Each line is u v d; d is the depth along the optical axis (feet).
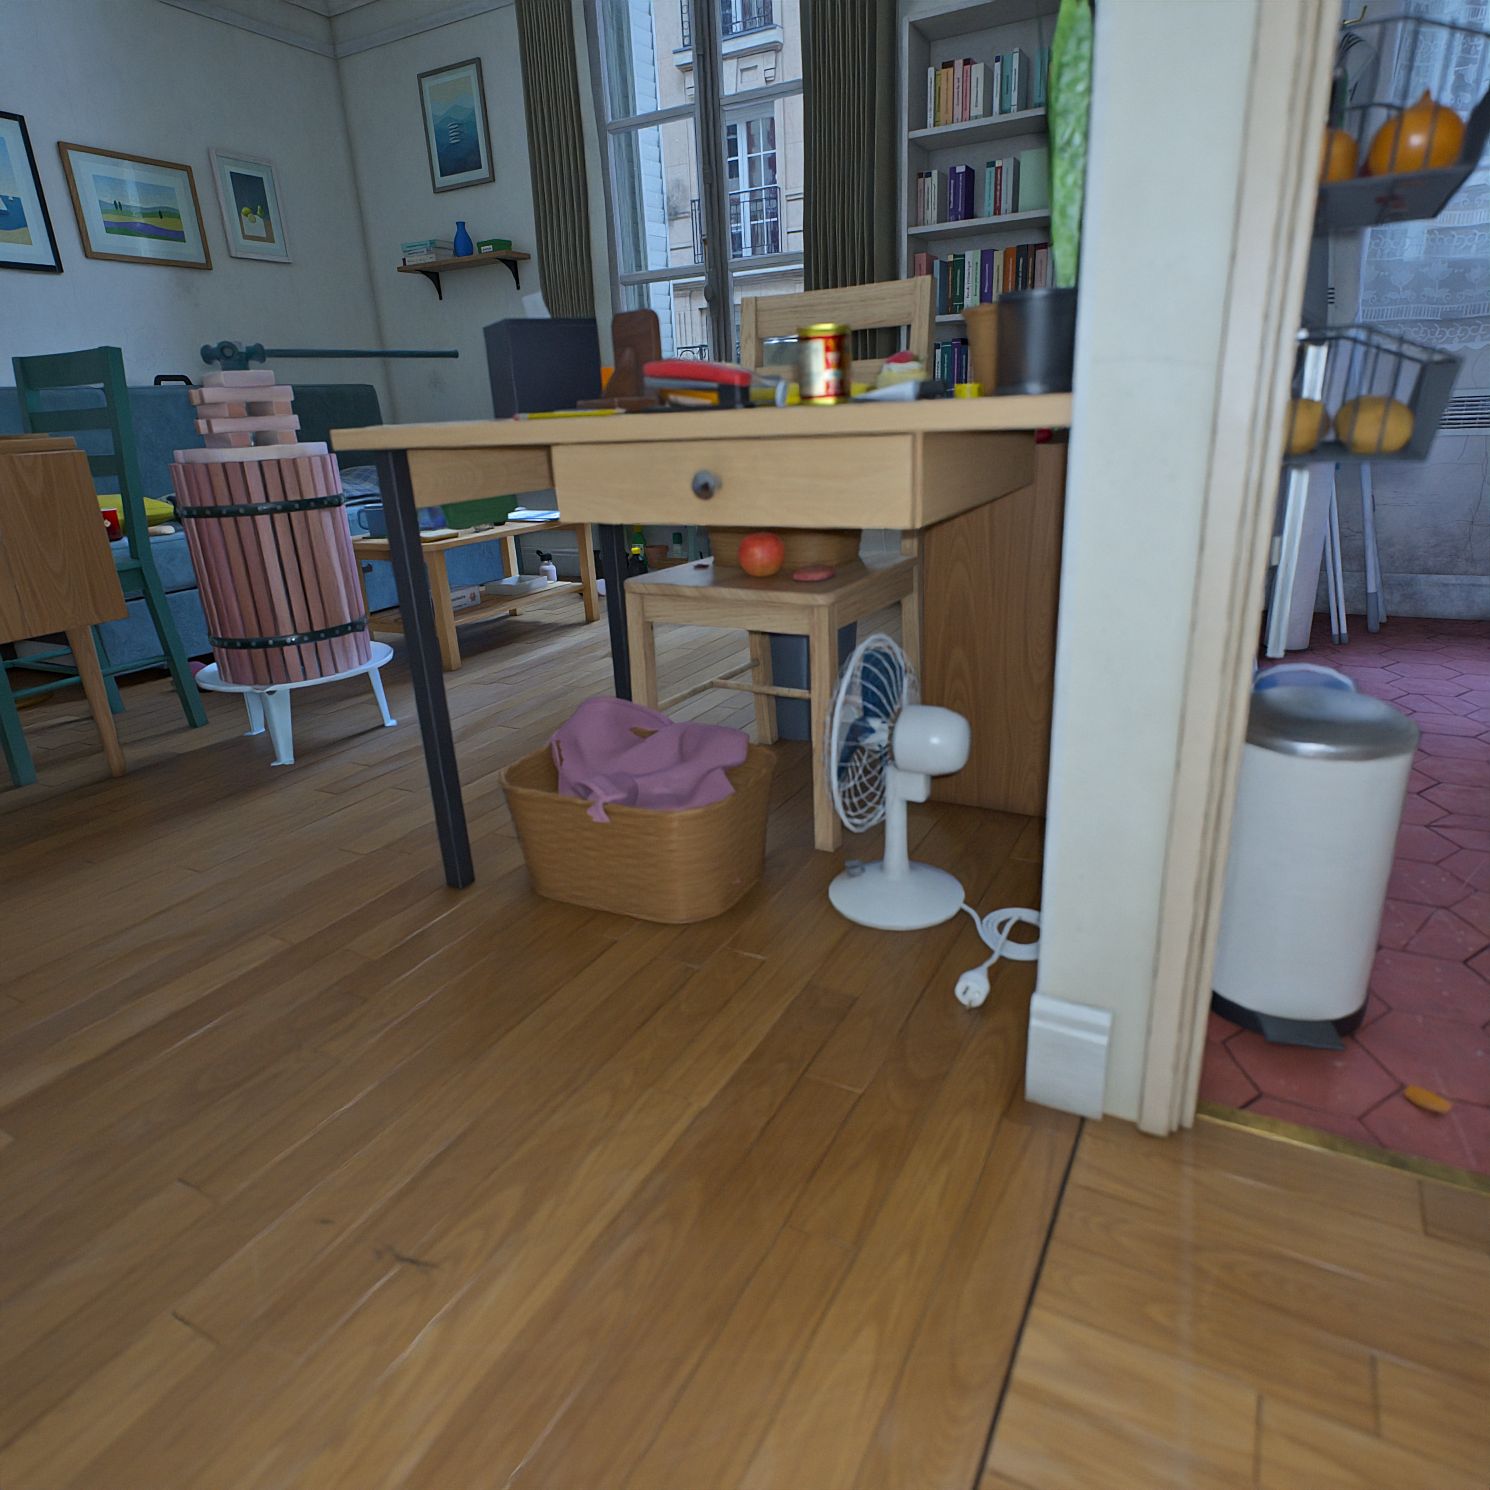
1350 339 3.570
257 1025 4.155
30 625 6.406
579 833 4.812
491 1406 2.502
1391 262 9.198
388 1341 2.694
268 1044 4.023
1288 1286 2.720
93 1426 2.504
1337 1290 2.701
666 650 10.233
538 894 5.164
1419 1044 3.669
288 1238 3.053
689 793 5.252
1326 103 2.295
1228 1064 3.615
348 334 15.107
